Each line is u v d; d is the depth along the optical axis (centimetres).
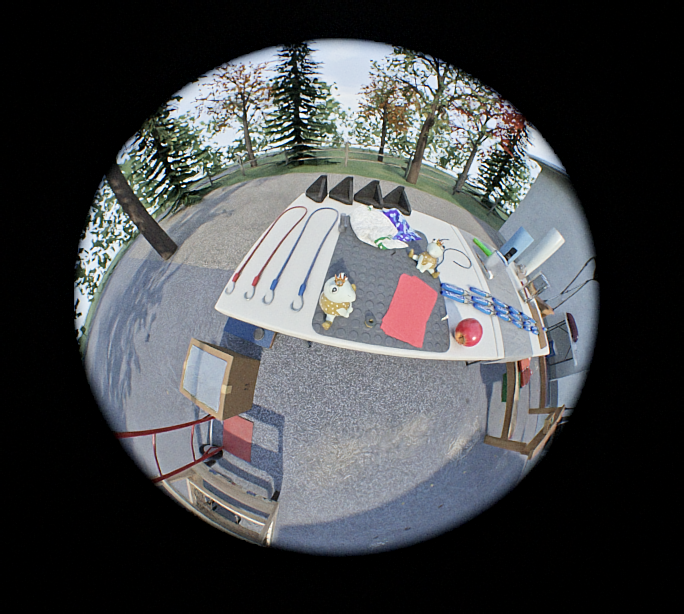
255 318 29.0
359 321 29.2
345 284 22.7
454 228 56.3
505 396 57.3
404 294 32.4
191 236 177.0
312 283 34.0
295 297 32.0
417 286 33.9
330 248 40.3
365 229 38.9
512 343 24.9
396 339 27.4
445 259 41.5
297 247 40.4
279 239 42.5
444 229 53.5
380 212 43.6
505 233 217.8
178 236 187.3
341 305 26.2
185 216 253.2
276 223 47.8
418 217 56.0
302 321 29.2
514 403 35.6
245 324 88.0
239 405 57.9
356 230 41.1
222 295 31.6
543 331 24.6
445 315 30.2
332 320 28.0
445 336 27.5
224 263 135.2
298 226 46.2
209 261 138.0
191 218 230.3
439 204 268.2
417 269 37.3
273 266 36.6
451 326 29.1
